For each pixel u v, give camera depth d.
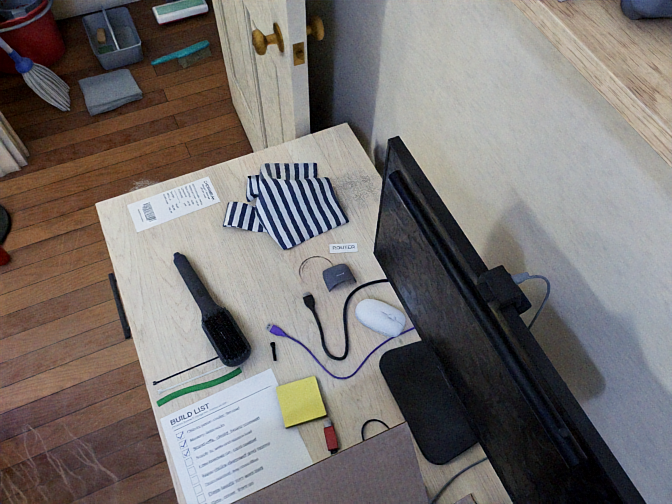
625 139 0.687
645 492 0.911
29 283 1.977
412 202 0.716
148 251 1.192
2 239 2.055
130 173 2.234
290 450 0.986
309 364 1.067
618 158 0.708
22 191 2.182
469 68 0.948
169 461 0.975
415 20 1.061
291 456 0.981
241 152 2.297
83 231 2.091
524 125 0.862
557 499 0.703
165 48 2.612
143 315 1.116
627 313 0.796
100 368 1.822
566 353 0.980
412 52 1.116
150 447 1.698
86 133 2.338
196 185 1.283
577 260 0.858
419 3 1.026
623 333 0.819
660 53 0.398
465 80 0.972
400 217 0.866
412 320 0.992
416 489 0.799
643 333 0.780
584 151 0.760
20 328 1.891
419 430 0.994
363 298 1.140
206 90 2.476
